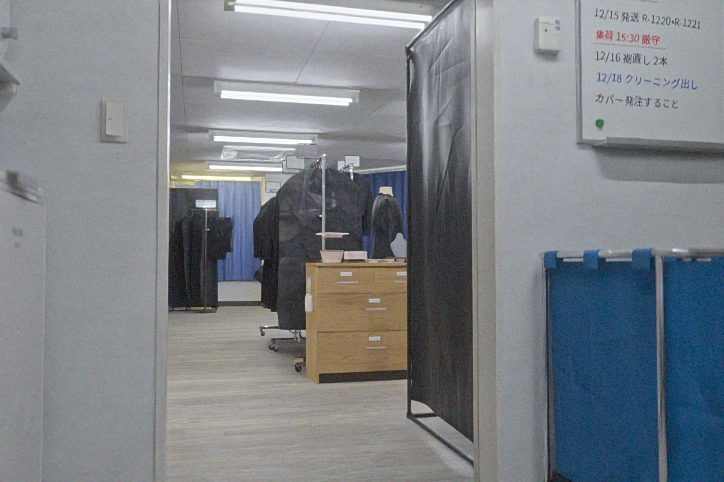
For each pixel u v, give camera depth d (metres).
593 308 1.852
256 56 4.940
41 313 1.667
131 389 1.825
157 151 1.865
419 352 3.369
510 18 2.165
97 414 1.800
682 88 2.315
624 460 1.730
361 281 4.469
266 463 2.671
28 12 1.792
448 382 2.925
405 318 4.540
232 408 3.670
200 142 8.507
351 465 2.643
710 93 2.344
